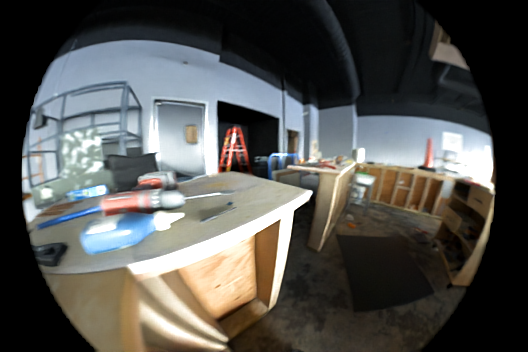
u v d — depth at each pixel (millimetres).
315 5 514
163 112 1367
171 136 1550
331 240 1179
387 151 3547
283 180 1805
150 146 1325
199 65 1465
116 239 75
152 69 989
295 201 285
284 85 3136
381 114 3387
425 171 1028
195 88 1566
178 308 138
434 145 1599
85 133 341
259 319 455
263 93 2790
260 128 4193
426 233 627
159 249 106
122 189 252
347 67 1753
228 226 174
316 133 4719
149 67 942
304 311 481
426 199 999
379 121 3555
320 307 483
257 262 490
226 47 1776
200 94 1655
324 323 360
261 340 311
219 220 190
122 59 562
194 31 1104
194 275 296
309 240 1098
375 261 695
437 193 763
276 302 578
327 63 2577
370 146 4165
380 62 1565
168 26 753
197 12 873
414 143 2427
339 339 215
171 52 1060
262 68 2579
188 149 1798
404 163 2960
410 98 2007
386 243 850
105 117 730
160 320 79
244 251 443
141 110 1044
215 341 197
